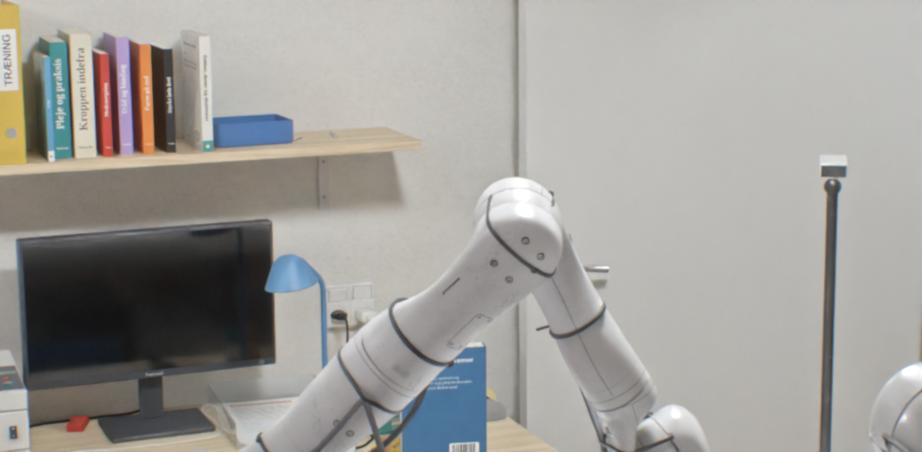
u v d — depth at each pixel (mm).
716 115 4258
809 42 4328
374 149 3884
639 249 4234
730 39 4240
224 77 3985
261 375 4129
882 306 4538
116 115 3752
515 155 4270
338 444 1942
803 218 4402
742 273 4358
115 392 4011
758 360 4416
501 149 4254
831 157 2868
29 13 3811
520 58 4067
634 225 4218
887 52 4421
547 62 4062
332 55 4067
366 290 4160
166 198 3982
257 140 3849
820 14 4328
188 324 3896
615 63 4131
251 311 3946
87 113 3691
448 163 4211
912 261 4553
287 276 3593
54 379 3805
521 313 4169
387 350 1893
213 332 3920
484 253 1831
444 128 4193
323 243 4131
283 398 4092
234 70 3991
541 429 4207
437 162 4201
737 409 4415
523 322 4163
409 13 4117
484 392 3633
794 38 4310
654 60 4169
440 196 4217
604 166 4162
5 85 3590
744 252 4350
